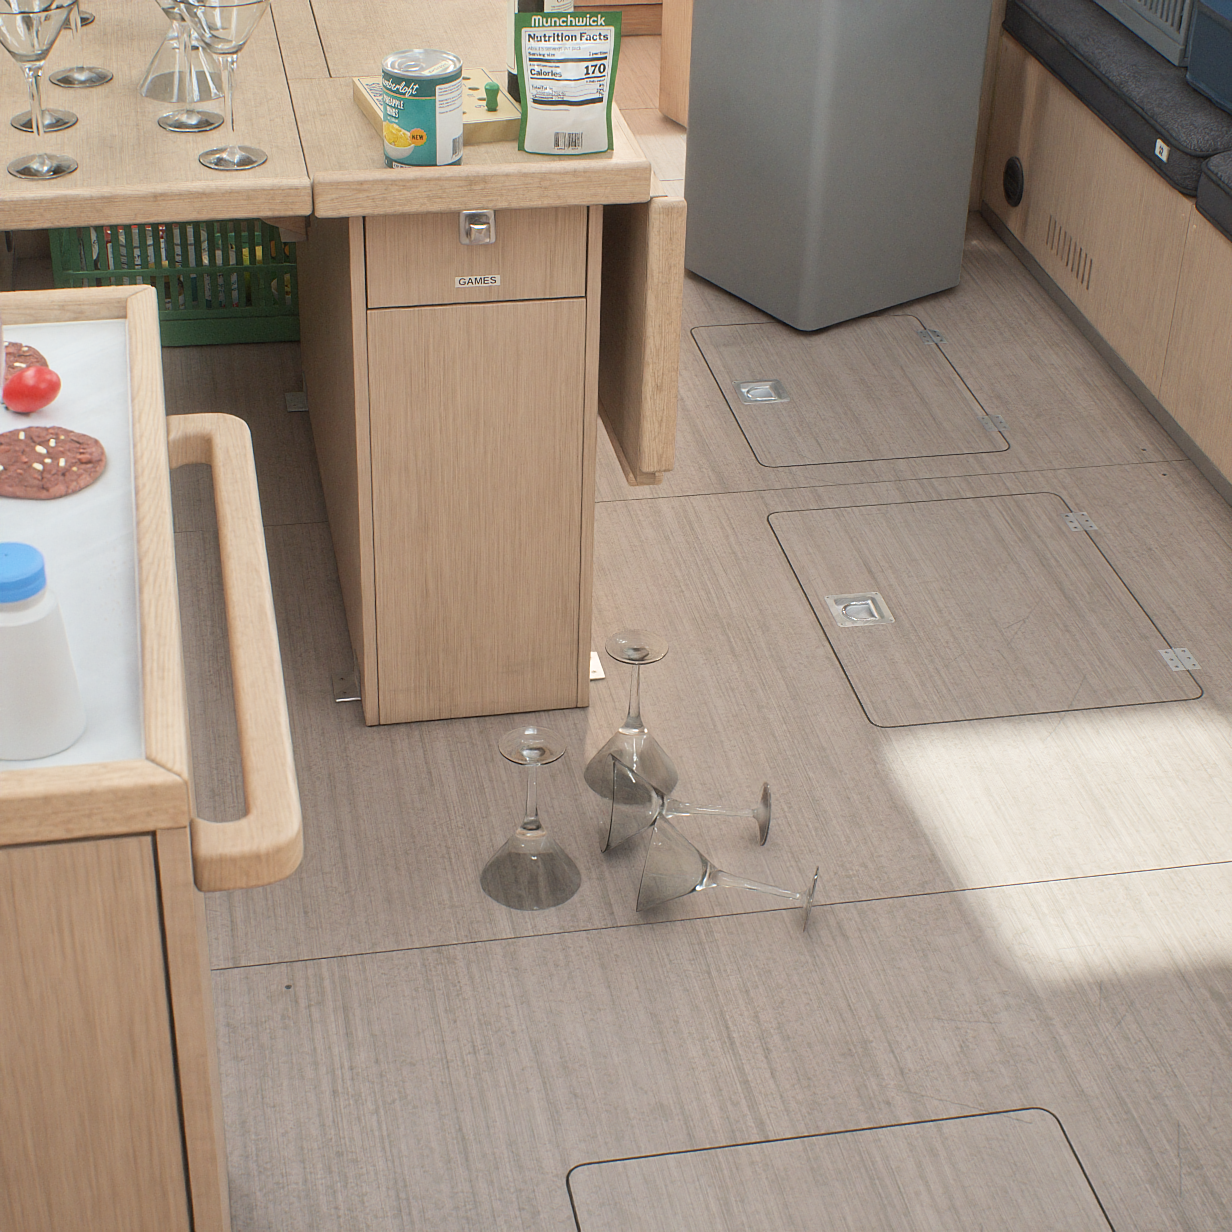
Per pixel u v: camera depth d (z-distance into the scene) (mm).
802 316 3774
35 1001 1234
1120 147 3635
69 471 1465
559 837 2634
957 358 3748
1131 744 2827
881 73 3616
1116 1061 2345
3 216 2316
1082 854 2636
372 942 2468
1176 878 2604
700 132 3841
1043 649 3006
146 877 1205
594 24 2433
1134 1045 2366
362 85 2594
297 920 2496
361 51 2767
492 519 2687
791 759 2778
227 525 1561
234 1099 2261
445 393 2587
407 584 2711
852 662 2965
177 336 3684
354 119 2568
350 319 2539
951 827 2672
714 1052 2339
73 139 2492
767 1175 2196
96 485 1470
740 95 3726
